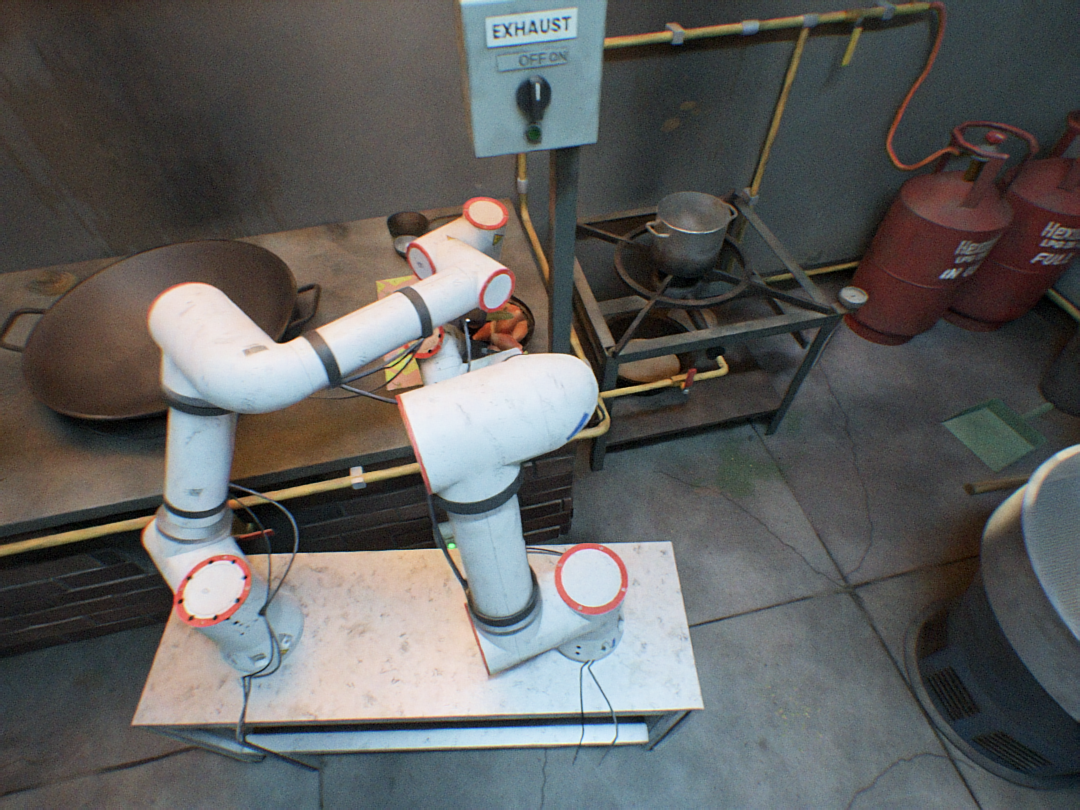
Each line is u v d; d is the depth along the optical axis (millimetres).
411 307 844
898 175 2027
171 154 1448
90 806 1319
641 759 1349
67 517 1108
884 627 1519
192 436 844
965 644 1267
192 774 1354
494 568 742
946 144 1968
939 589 1578
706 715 1403
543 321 1391
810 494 1773
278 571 1141
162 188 1507
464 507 642
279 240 1630
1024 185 1837
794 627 1527
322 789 1332
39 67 1256
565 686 995
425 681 1006
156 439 1200
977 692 1254
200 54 1300
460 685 1001
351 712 979
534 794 1313
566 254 937
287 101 1418
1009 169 1925
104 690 1475
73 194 1473
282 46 1327
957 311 2155
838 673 1453
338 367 779
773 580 1608
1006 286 1991
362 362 812
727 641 1510
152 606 1487
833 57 1639
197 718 979
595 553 922
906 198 1828
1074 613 1044
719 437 1916
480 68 632
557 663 1019
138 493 1119
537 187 1752
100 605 1419
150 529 982
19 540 1149
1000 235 1786
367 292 1477
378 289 1481
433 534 1448
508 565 749
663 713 1002
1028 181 1835
